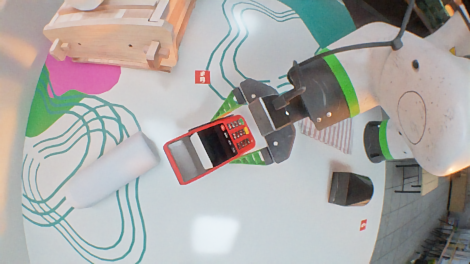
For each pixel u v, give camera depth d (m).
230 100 0.298
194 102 0.420
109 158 0.320
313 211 0.386
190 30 0.452
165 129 0.410
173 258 0.366
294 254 0.369
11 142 0.340
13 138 0.348
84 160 0.395
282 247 0.372
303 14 0.482
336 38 0.473
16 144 0.362
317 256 0.366
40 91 0.421
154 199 0.387
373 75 0.116
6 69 0.280
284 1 0.488
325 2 0.508
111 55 0.383
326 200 0.391
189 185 0.393
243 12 0.469
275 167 0.402
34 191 0.377
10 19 0.228
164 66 0.403
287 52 0.450
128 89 0.423
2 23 0.206
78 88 0.422
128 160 0.317
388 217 1.057
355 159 0.408
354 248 0.366
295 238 0.376
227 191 0.392
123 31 0.285
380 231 1.037
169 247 0.371
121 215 0.379
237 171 0.399
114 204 0.382
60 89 0.422
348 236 0.373
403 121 0.078
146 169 0.343
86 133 0.405
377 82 0.111
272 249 0.372
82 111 0.413
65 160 0.393
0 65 0.253
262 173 0.399
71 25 0.265
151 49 0.305
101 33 0.293
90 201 0.319
